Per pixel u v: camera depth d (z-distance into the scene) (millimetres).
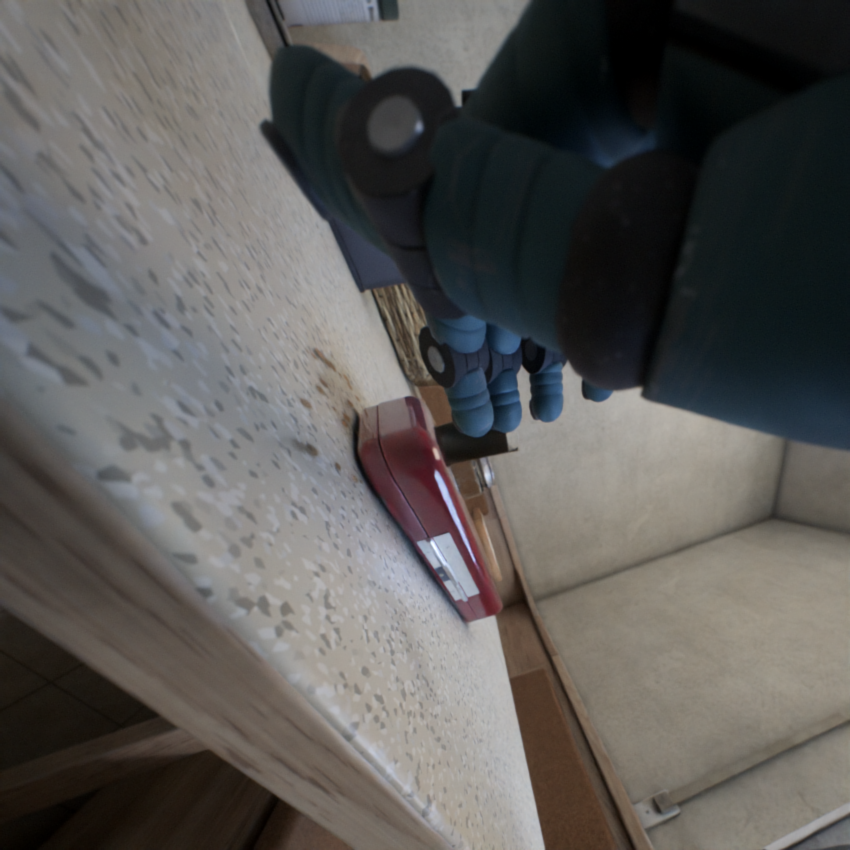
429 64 766
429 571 176
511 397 102
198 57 102
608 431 1304
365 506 112
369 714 70
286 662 53
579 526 1470
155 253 54
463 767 120
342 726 62
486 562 200
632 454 1381
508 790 184
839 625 987
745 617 1121
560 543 1482
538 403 110
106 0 65
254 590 50
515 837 162
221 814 383
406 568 135
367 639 81
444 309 50
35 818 427
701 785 666
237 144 110
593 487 1400
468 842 101
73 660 513
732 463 1553
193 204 71
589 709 931
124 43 66
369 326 270
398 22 728
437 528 147
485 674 245
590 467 1353
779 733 742
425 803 83
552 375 105
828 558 1318
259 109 156
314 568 69
